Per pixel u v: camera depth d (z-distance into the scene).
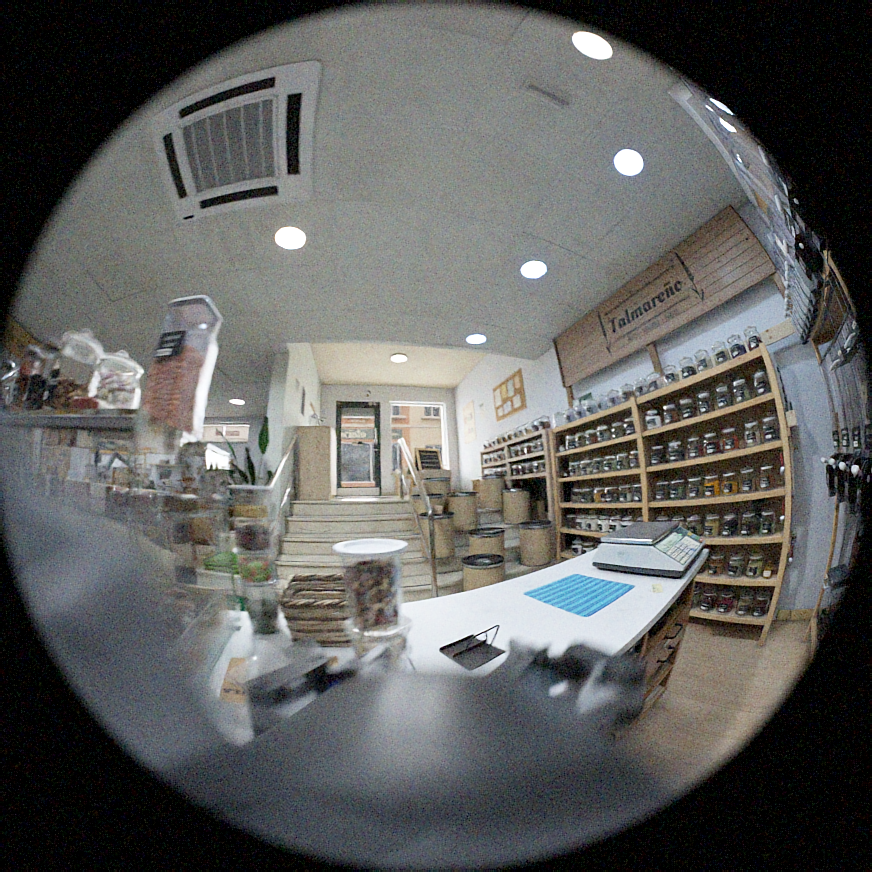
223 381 3.401
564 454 2.538
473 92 0.505
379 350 4.602
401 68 0.354
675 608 0.629
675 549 0.624
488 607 0.708
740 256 0.669
